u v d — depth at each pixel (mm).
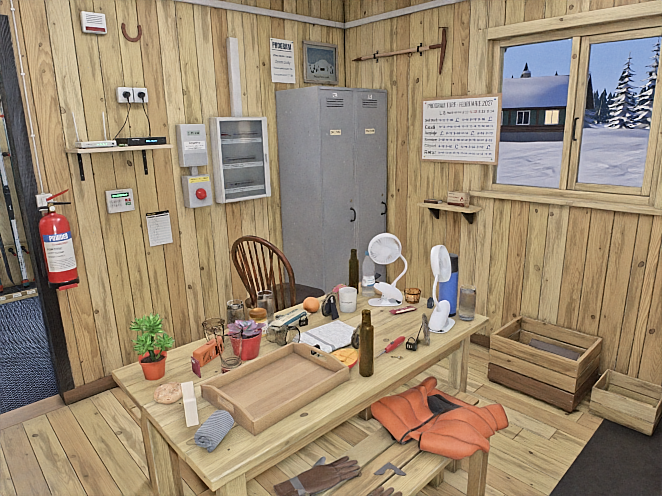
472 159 2973
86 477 2049
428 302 1985
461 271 3218
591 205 2462
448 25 2925
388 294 2028
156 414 1289
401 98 3309
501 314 3048
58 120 2347
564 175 2649
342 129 3123
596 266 2544
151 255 2824
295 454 2181
